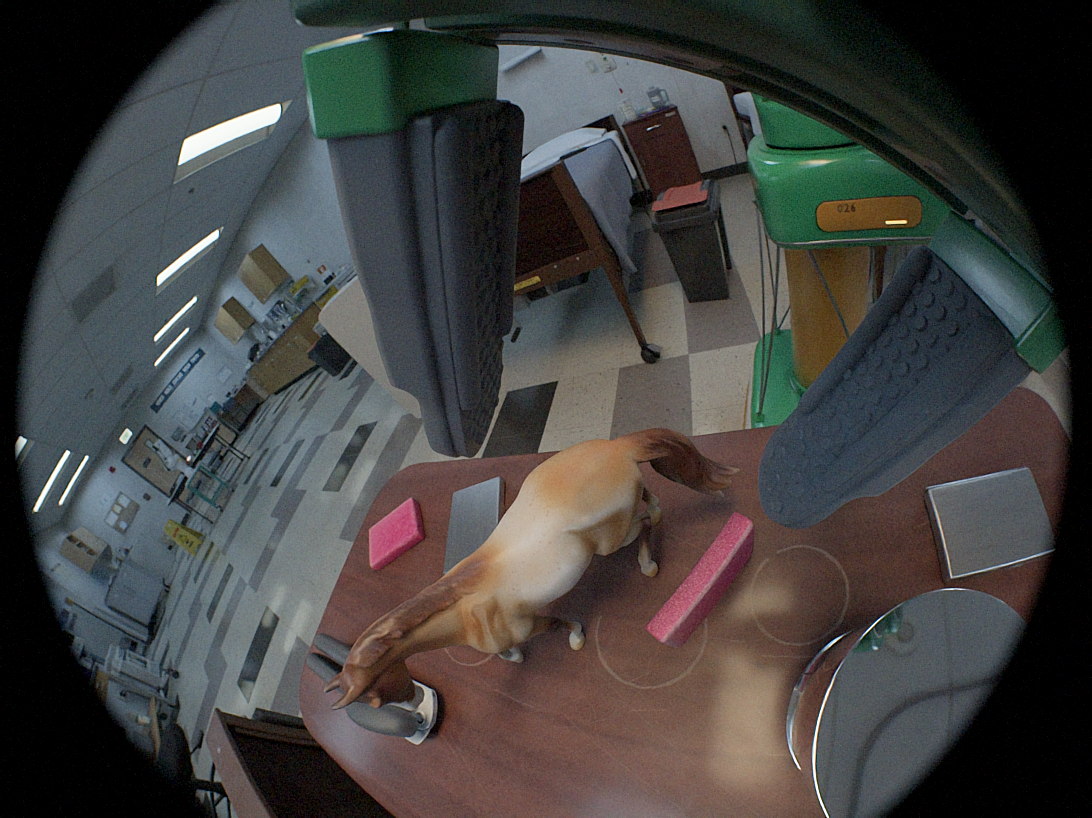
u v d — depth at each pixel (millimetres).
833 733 63
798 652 144
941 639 59
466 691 223
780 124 307
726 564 155
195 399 6086
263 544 2247
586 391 1513
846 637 106
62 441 2027
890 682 62
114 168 823
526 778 160
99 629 1988
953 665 50
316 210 3487
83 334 1592
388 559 356
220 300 5288
